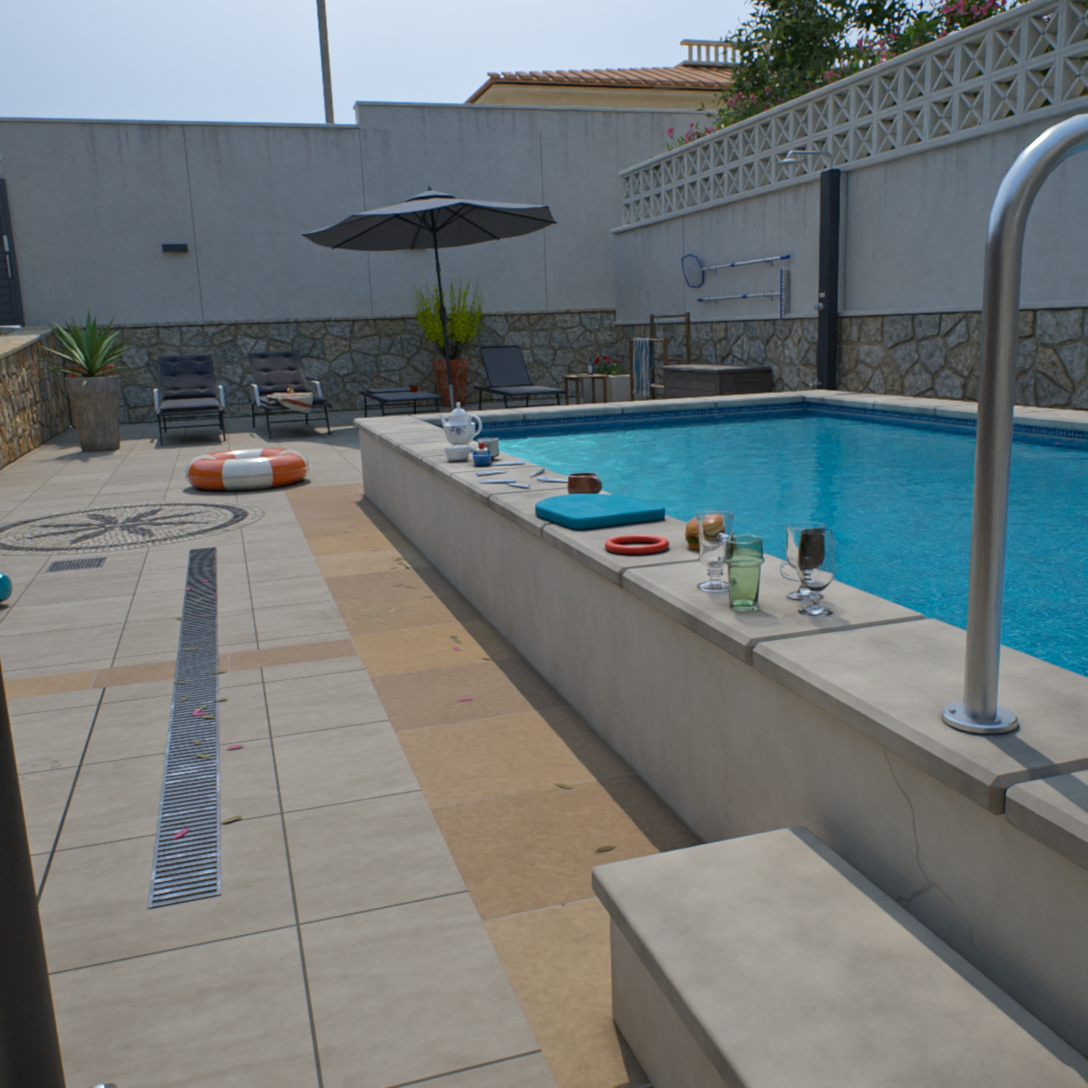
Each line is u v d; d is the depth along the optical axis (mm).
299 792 2304
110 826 2176
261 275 13519
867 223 7841
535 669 3074
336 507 6113
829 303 8127
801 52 11065
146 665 3253
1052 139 1179
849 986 1188
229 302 13462
